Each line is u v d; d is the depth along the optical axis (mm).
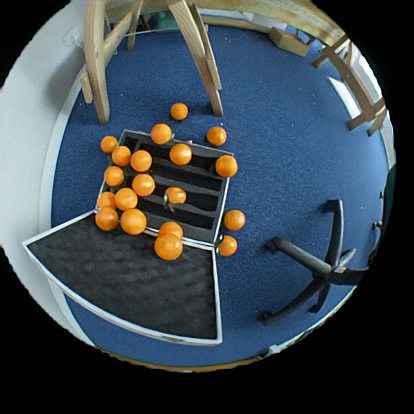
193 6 506
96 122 601
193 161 537
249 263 440
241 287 412
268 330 320
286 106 638
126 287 201
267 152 561
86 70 323
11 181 261
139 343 301
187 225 430
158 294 212
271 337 293
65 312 266
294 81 709
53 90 466
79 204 493
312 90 700
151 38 826
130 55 757
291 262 431
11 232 201
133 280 229
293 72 741
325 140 589
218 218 434
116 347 254
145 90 651
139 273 252
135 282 224
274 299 384
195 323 155
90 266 216
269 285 407
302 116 625
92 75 338
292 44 766
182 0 176
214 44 791
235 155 556
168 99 632
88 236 306
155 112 611
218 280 424
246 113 614
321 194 508
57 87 490
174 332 130
